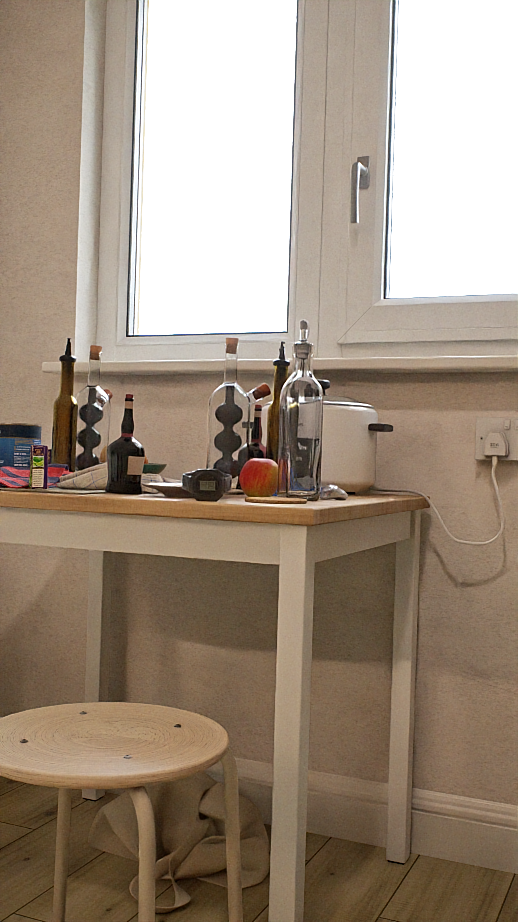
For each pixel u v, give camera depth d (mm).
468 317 2010
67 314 2333
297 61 2203
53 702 2339
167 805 1911
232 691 2145
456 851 1924
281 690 1337
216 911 1682
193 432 2190
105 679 2210
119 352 2377
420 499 1859
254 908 1697
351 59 2120
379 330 2089
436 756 1958
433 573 1964
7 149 2410
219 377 2165
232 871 1275
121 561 2265
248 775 2109
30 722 1242
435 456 1964
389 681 1999
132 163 2383
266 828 2066
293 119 2209
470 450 1935
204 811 1854
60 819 1362
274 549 1356
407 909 1712
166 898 1725
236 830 1275
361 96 2110
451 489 1950
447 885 1814
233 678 2144
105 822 1939
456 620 1944
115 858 1888
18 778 1060
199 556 1404
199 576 2181
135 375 2254
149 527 1438
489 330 1993
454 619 1945
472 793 1928
